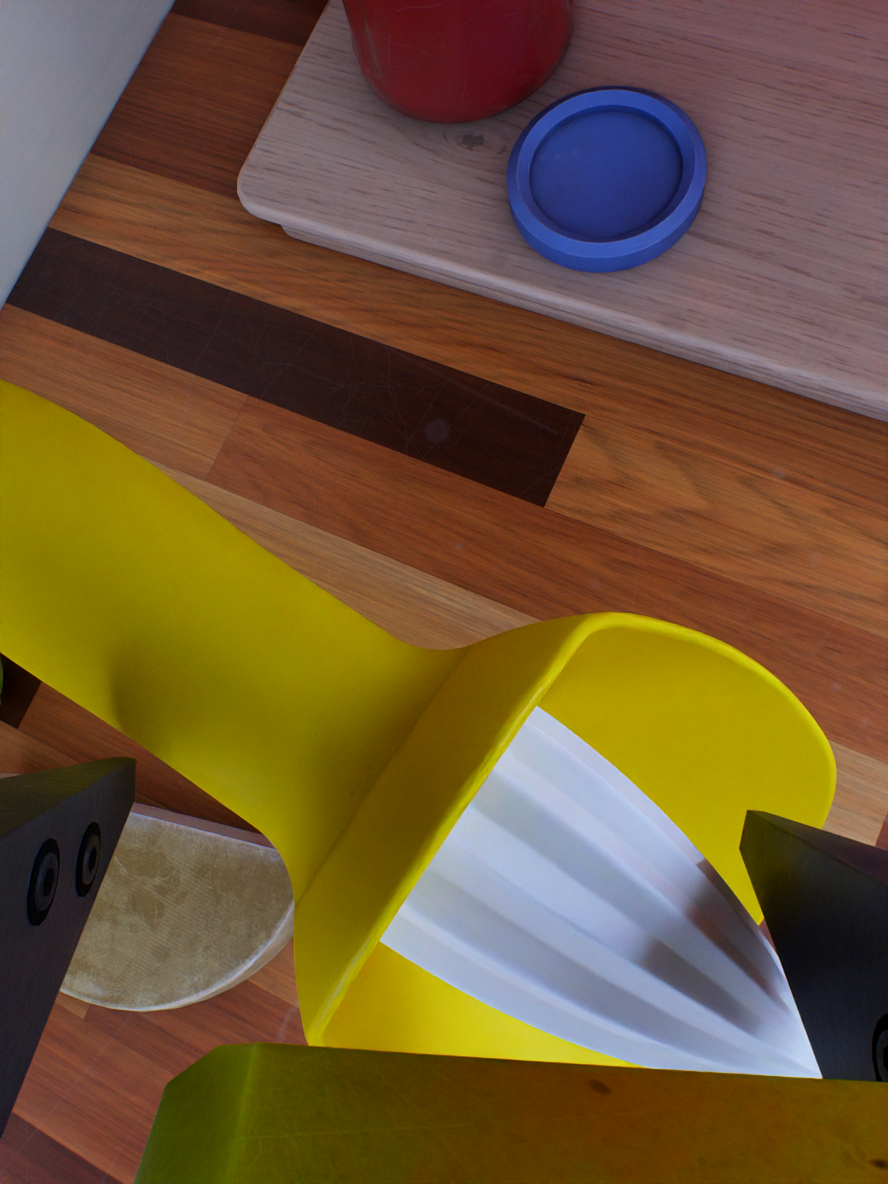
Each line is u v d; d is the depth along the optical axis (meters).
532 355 0.397
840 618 0.352
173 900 0.340
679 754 0.163
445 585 0.381
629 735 0.161
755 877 0.127
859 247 0.366
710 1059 0.114
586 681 0.151
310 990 0.108
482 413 0.395
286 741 0.115
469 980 0.116
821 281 0.365
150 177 0.451
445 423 0.396
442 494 0.390
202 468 0.411
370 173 0.410
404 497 0.392
